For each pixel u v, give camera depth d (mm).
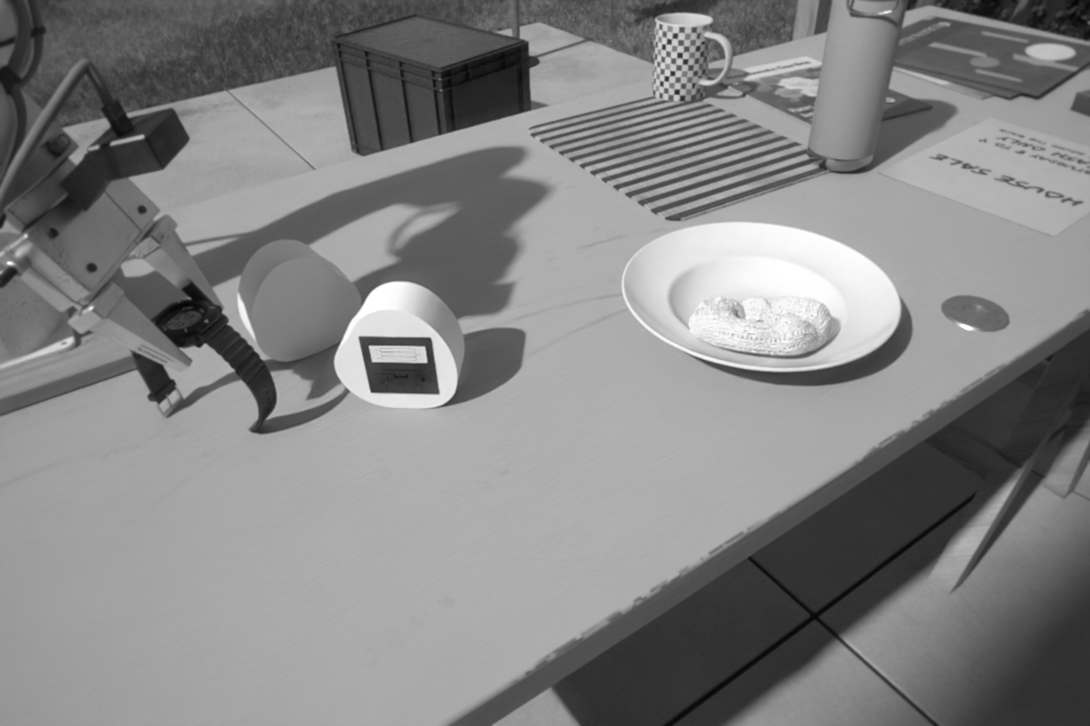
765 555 1439
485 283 787
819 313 627
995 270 779
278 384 669
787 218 876
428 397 630
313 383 669
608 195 935
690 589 522
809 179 954
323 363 691
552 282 785
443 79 2411
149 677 455
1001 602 1341
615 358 684
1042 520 1480
